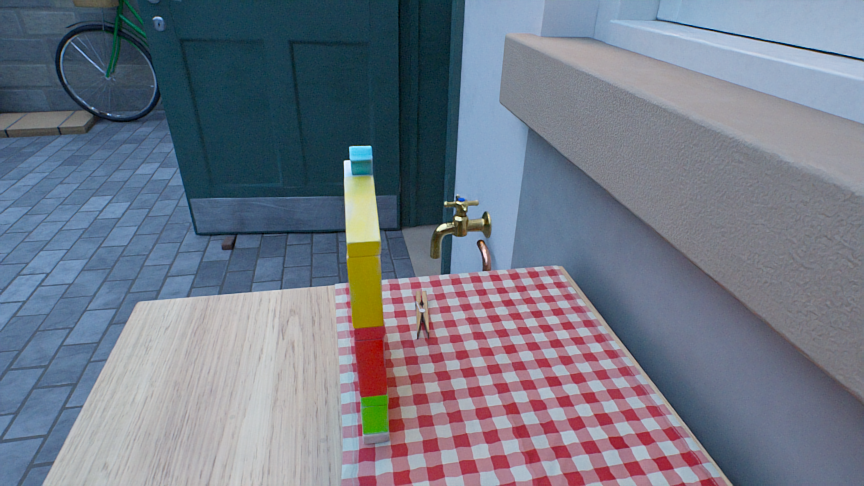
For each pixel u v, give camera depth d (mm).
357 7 1916
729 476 407
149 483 360
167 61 1938
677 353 460
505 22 832
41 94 3892
